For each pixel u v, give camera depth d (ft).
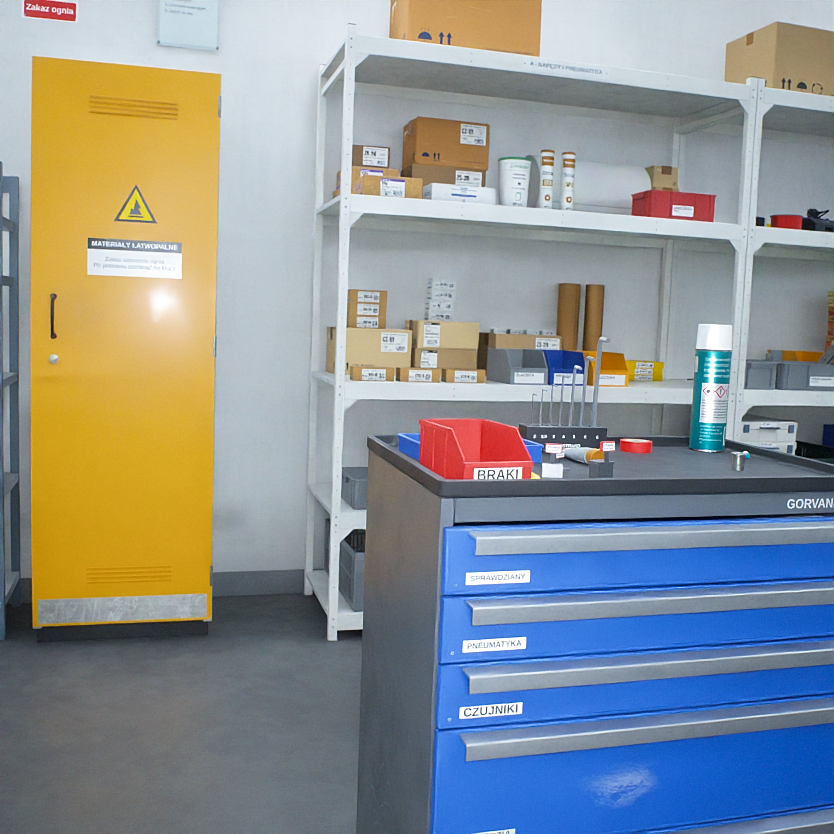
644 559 4.246
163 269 10.129
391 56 10.283
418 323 12.006
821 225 12.174
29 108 11.114
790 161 14.044
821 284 14.440
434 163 11.770
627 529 4.153
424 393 10.823
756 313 14.177
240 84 11.751
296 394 12.395
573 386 5.444
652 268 13.611
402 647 4.603
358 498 10.845
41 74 9.574
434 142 11.738
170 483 10.410
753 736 4.529
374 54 10.229
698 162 13.622
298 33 11.872
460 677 4.062
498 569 4.053
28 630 10.759
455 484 3.989
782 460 5.308
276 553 12.564
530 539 3.956
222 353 12.072
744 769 4.538
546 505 4.146
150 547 10.429
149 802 7.121
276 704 9.042
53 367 9.935
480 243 12.853
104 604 10.358
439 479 4.006
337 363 10.504
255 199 11.964
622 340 13.609
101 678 9.472
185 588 10.588
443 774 4.093
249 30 11.704
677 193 11.590
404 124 12.379
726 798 4.528
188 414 10.379
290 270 12.189
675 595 4.216
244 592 12.485
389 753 4.839
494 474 4.211
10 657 9.909
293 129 11.994
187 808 7.062
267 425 12.337
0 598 10.356
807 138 13.954
